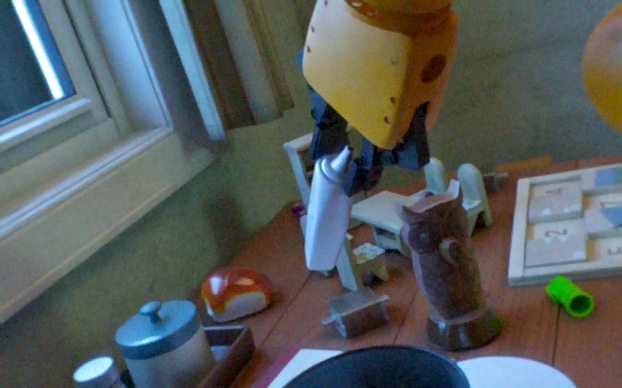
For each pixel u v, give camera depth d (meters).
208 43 1.110
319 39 0.513
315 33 0.515
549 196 0.975
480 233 0.965
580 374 0.649
